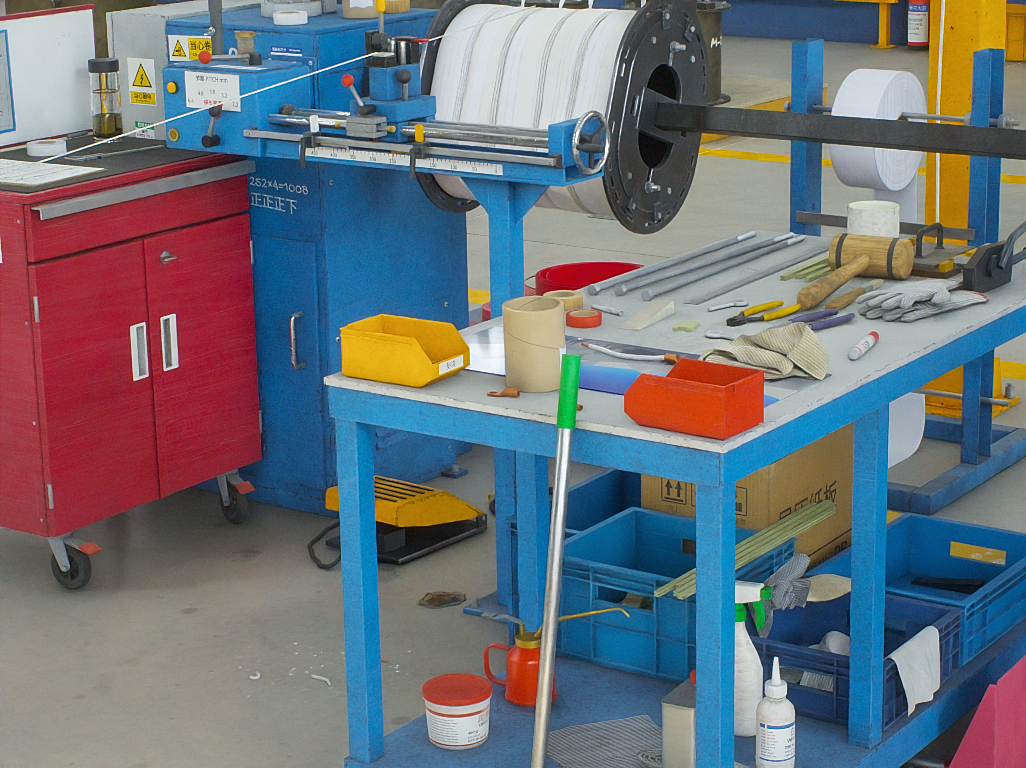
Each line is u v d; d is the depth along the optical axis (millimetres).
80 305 4741
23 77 5119
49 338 4681
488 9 4990
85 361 4774
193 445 5083
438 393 3283
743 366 3290
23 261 4631
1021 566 3973
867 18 13903
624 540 4092
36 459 4743
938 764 3866
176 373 5006
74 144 5183
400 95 4563
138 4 13000
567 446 3124
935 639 3681
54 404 4718
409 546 5033
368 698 3500
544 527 3842
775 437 3130
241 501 5219
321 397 5219
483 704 3562
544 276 5861
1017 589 4003
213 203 5031
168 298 4954
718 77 10645
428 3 11470
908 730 3635
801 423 3188
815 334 3576
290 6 5238
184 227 4985
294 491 5342
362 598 3455
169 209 4920
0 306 4703
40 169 4835
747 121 4675
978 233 5285
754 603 3543
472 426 3249
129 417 4904
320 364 5201
